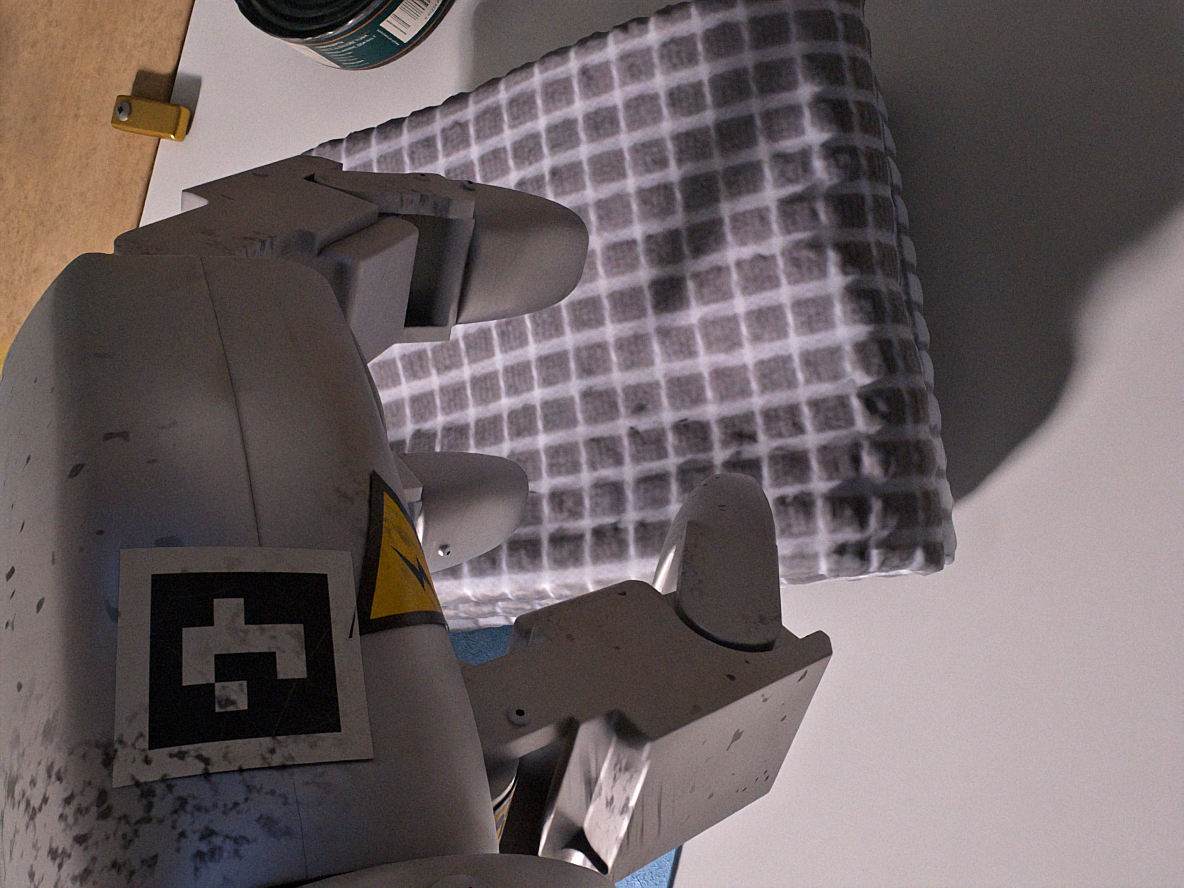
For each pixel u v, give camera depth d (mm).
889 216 234
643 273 243
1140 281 261
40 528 83
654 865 305
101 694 75
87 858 70
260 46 384
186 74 399
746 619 131
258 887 70
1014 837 268
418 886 65
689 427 237
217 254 122
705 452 234
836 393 224
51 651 77
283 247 135
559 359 250
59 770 74
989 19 278
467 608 261
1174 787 253
